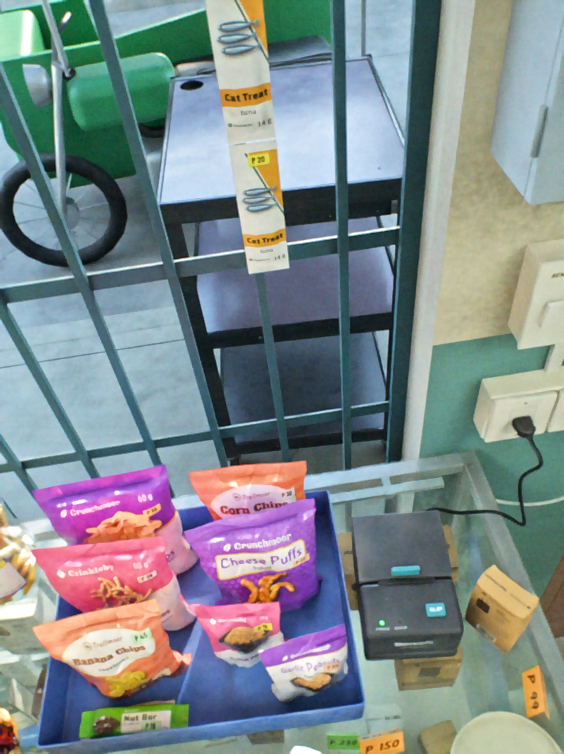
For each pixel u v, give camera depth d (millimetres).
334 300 1649
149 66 2564
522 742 665
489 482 1023
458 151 581
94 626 627
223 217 1340
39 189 636
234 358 2207
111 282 746
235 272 1765
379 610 692
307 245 745
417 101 622
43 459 970
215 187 1348
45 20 3247
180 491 2083
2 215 2878
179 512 829
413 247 753
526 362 815
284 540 661
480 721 682
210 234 1902
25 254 3055
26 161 614
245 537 657
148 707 689
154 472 693
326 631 633
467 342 772
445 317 736
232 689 725
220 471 713
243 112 447
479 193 617
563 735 1351
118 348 2580
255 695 718
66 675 742
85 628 626
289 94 1630
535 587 1376
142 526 721
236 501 726
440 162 631
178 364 2488
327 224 1886
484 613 705
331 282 1700
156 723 678
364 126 1478
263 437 1961
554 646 734
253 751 1102
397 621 682
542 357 812
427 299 758
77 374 2498
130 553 649
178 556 794
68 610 775
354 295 1656
